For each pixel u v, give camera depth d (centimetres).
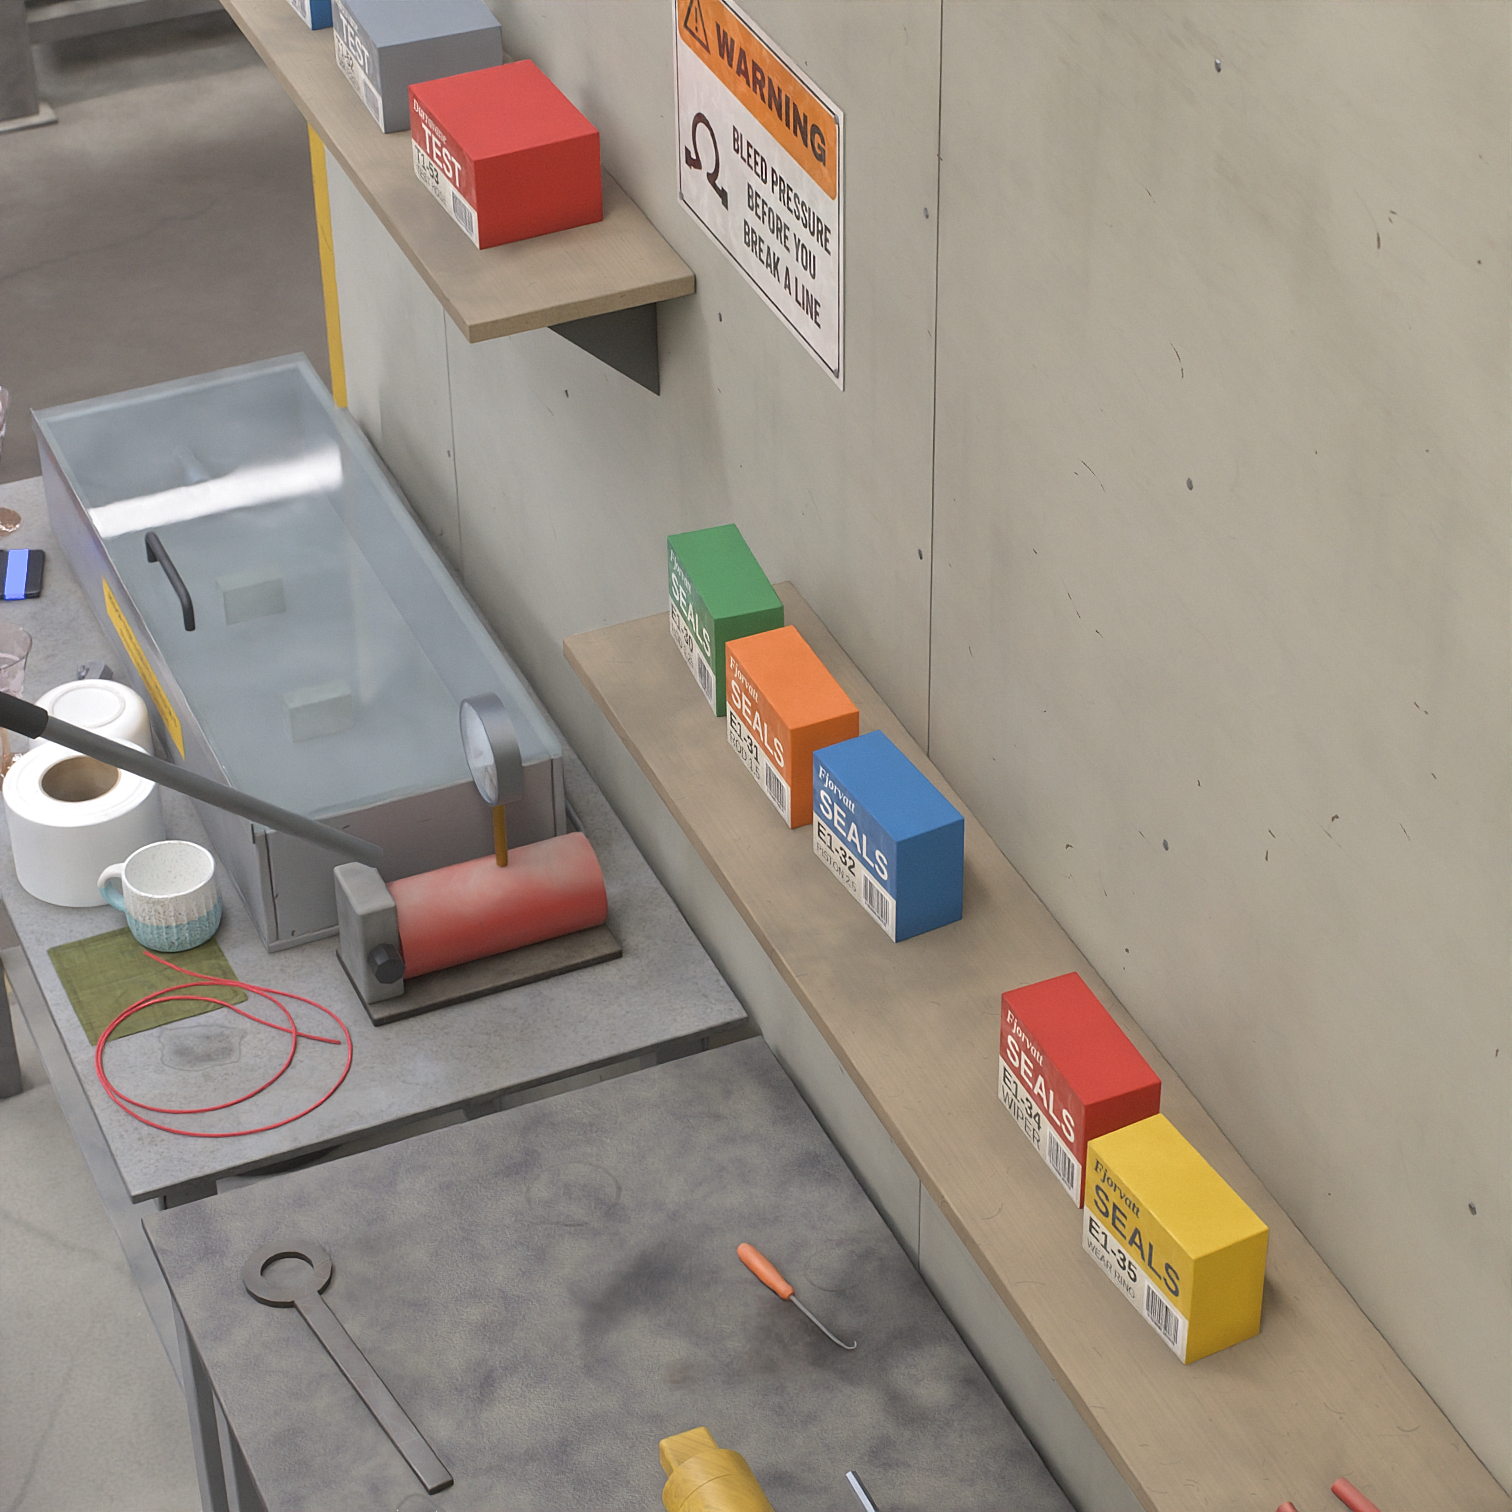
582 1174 349.1
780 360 316.3
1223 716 253.7
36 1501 431.1
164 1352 449.7
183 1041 364.5
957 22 265.6
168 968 373.1
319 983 371.3
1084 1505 317.4
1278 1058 259.2
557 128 333.6
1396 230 216.2
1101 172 250.2
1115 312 253.5
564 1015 367.1
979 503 283.9
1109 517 262.7
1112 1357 253.1
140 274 657.4
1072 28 248.8
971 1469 319.6
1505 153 203.3
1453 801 226.8
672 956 374.1
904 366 291.0
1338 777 240.1
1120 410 256.7
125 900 373.9
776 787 300.2
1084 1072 261.2
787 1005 359.0
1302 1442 246.9
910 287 285.9
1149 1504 243.7
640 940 376.2
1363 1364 252.4
